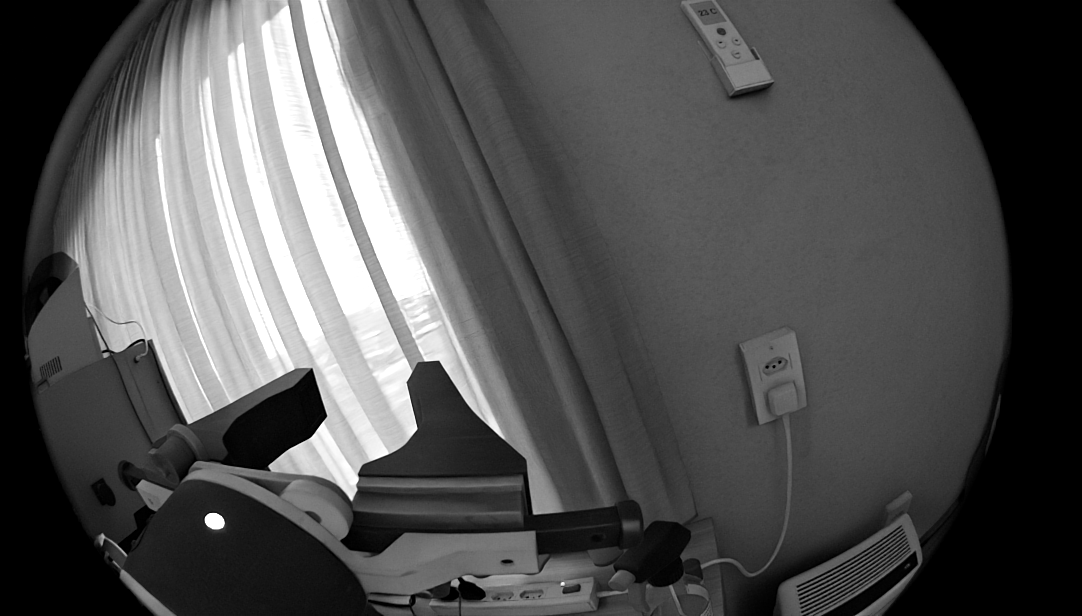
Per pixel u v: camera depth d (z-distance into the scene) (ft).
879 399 1.576
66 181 2.722
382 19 1.401
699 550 1.685
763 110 1.467
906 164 1.291
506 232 1.709
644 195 1.676
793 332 1.543
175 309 2.004
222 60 1.624
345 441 1.842
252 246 1.859
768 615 2.003
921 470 1.527
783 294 1.623
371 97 1.703
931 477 1.496
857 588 0.939
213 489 0.217
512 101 1.496
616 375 1.523
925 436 1.500
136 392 1.847
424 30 1.621
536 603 1.598
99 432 1.381
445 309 1.812
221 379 1.990
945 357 1.395
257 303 1.952
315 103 1.514
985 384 1.223
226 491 0.220
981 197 1.035
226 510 0.203
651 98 1.574
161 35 1.735
